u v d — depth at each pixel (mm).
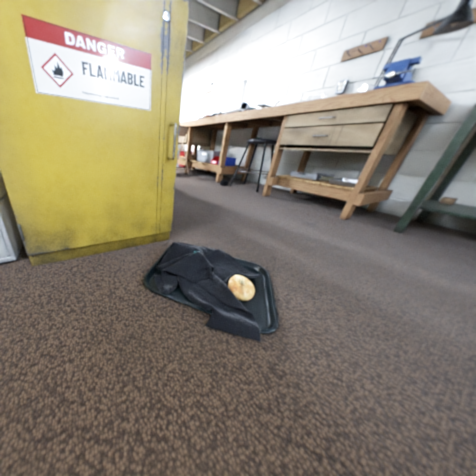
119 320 491
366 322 533
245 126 2757
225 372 391
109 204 696
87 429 302
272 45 2348
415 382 396
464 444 312
